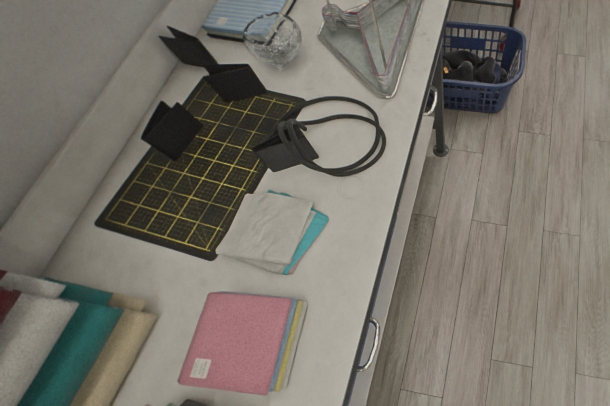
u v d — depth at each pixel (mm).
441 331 1432
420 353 1400
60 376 486
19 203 634
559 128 1821
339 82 842
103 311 524
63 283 536
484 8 2191
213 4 952
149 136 686
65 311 472
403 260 1554
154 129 690
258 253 654
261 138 777
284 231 673
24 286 474
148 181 738
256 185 730
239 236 672
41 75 635
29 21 607
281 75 854
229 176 739
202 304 637
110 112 738
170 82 851
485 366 1377
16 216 614
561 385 1347
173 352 606
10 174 616
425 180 1712
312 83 842
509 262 1542
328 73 854
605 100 1889
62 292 535
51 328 459
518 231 1599
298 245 670
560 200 1658
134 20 779
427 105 1873
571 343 1406
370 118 798
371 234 686
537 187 1687
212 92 832
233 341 540
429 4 946
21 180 632
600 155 1753
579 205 1646
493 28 1759
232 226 689
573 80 1948
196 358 535
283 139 666
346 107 812
